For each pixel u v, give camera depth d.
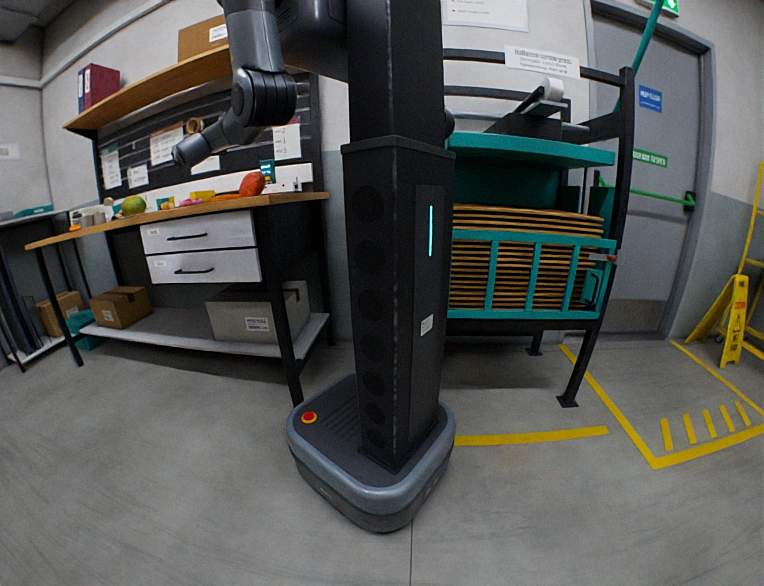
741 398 0.815
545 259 0.908
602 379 1.210
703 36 0.674
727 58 0.674
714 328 1.401
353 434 0.730
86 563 0.386
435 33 0.380
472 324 0.976
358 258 0.464
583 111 1.066
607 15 0.850
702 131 0.978
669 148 1.104
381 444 0.610
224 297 1.234
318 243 1.429
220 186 1.345
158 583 0.421
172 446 0.891
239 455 0.900
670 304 1.458
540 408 1.089
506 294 0.960
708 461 0.609
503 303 0.977
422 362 0.575
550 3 0.849
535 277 0.864
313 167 1.286
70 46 0.986
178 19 0.995
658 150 1.128
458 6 0.933
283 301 0.958
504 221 0.872
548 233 0.858
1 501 0.398
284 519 0.684
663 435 0.797
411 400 0.579
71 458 0.703
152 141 1.277
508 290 0.980
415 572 0.543
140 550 0.490
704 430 0.743
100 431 0.878
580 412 1.027
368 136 0.388
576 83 1.013
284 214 1.030
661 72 0.926
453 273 0.966
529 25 0.927
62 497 0.541
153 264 0.895
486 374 1.355
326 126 1.254
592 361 1.368
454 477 0.826
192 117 1.218
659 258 1.381
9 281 1.077
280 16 0.340
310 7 0.309
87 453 0.752
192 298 1.733
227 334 1.253
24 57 0.832
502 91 1.004
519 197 1.207
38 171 1.331
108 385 1.183
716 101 0.823
